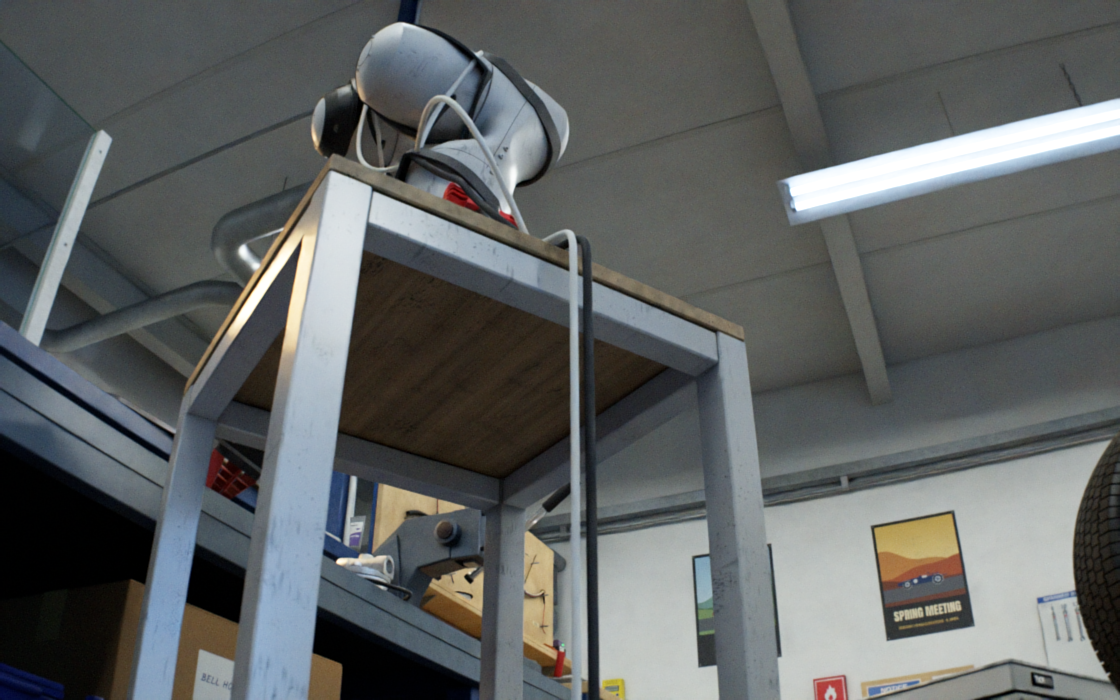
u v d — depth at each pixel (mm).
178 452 840
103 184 4418
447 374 860
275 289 697
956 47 3701
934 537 5189
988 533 5067
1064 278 5040
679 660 5459
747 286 5155
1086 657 4476
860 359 5295
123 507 925
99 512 1043
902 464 5408
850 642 5100
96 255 4874
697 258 4951
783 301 5271
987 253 4869
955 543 5120
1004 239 4765
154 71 3822
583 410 916
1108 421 4988
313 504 517
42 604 985
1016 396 5383
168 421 5575
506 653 945
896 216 4636
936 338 5579
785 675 5159
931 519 5248
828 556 5405
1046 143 3617
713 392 777
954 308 5309
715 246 4865
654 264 4998
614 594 5842
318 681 1148
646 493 6105
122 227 4703
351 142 1277
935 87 3897
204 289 4098
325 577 1210
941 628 4920
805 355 5748
